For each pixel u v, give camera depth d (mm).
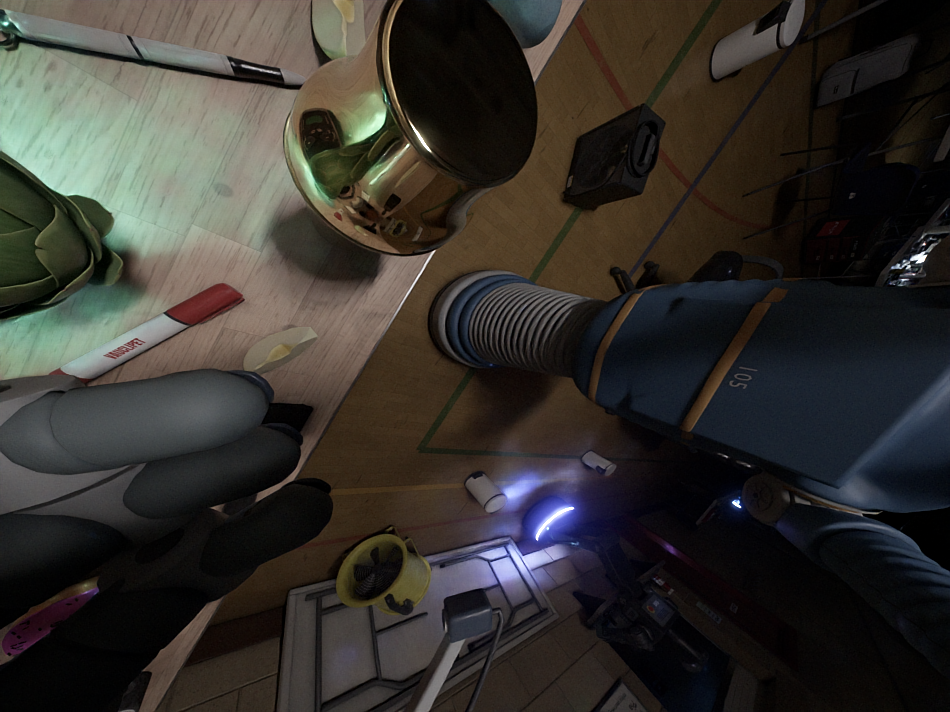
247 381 62
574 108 1116
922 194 2876
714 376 511
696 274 1360
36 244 106
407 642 1519
